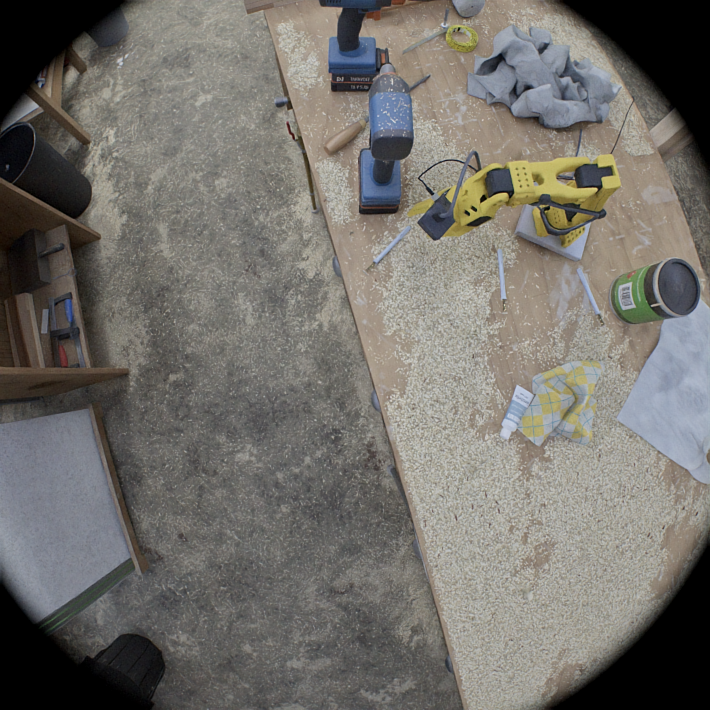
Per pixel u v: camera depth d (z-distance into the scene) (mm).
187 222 1598
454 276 693
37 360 1313
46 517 1166
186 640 1507
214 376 1565
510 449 679
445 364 686
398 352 687
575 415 635
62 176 1375
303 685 1497
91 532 1331
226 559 1527
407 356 687
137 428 1555
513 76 674
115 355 1570
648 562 665
